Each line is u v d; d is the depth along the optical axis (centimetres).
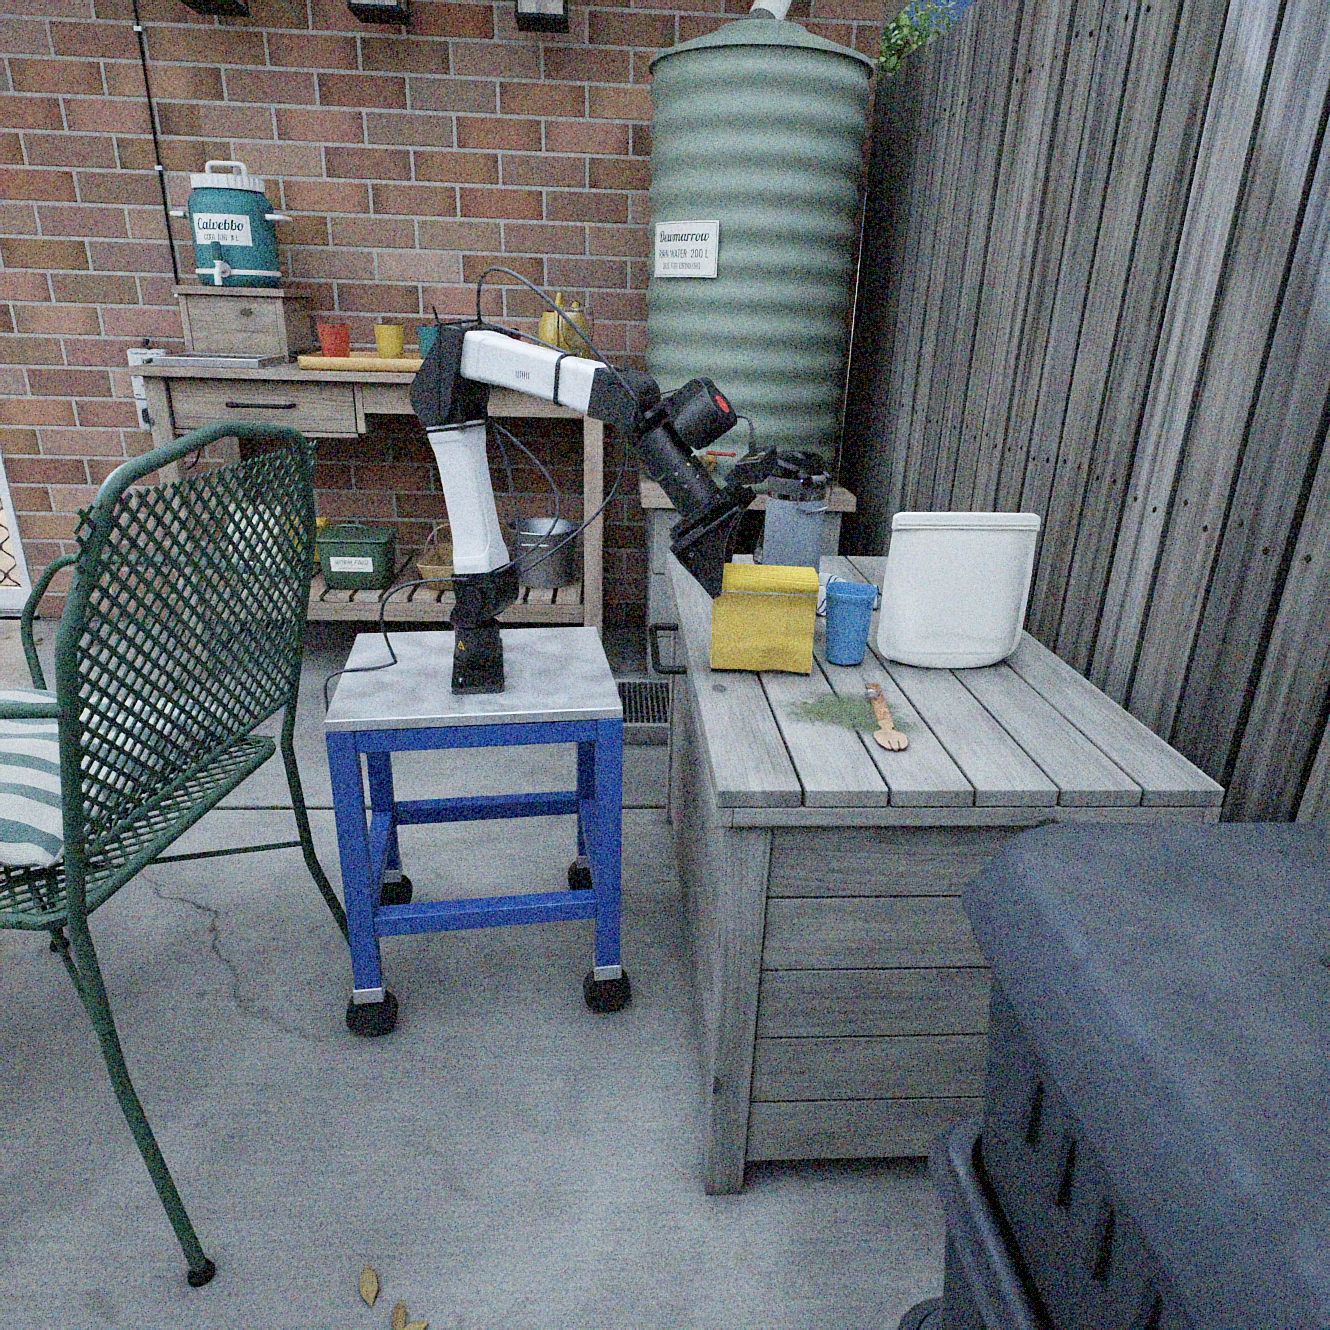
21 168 250.2
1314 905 37.9
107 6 238.3
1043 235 156.0
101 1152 114.5
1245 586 105.3
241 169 237.8
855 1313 98.9
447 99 250.1
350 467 284.0
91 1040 131.4
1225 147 109.3
